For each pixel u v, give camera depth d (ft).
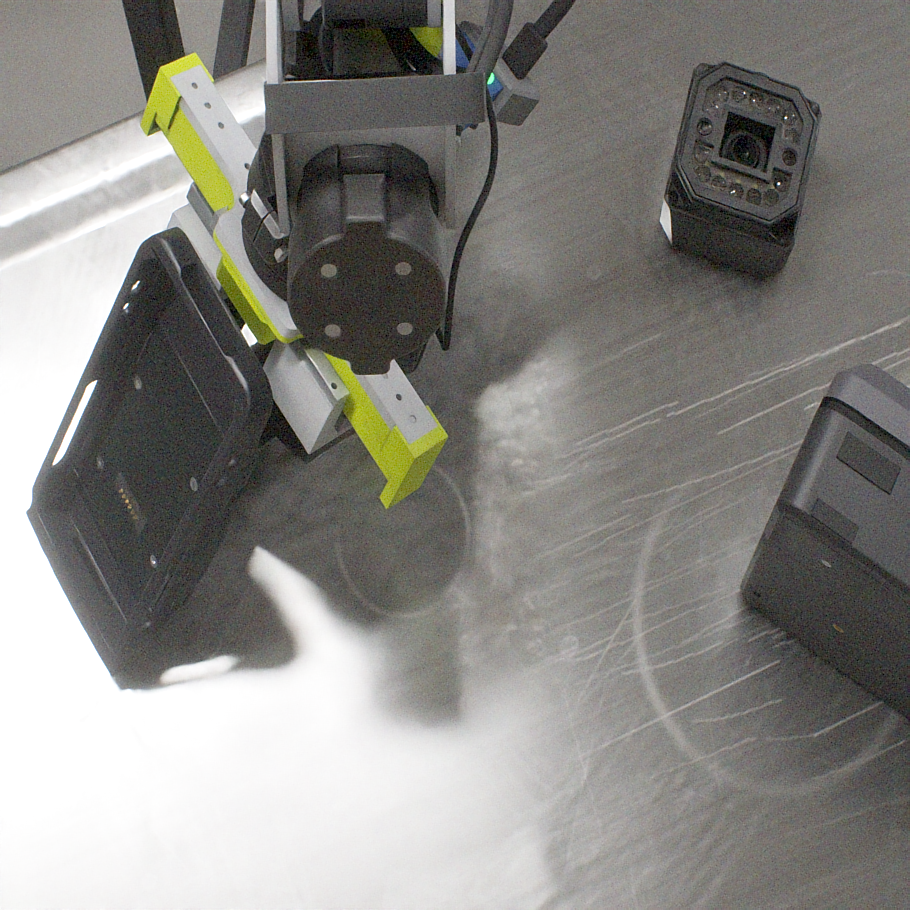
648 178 3.419
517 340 3.341
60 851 3.117
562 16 2.882
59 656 3.195
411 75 2.531
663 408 3.316
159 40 4.652
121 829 3.127
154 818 3.132
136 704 3.177
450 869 3.120
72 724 3.167
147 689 3.184
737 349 3.344
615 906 3.109
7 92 6.279
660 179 3.419
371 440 2.833
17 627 3.205
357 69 2.584
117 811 3.134
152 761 3.155
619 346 3.342
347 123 2.390
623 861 3.127
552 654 3.208
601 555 3.251
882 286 3.376
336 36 2.597
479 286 3.365
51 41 6.326
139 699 3.179
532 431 3.302
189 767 3.153
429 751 3.166
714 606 3.232
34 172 3.383
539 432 3.302
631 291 3.367
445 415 3.306
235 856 3.119
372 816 3.139
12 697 3.177
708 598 3.236
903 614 2.804
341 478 3.277
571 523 3.264
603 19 3.494
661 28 3.491
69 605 3.216
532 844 3.132
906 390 2.814
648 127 3.443
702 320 3.356
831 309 3.364
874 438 2.772
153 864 3.114
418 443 2.786
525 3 3.480
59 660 3.193
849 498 2.754
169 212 3.390
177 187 3.400
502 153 3.426
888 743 3.180
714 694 3.196
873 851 3.137
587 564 3.247
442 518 3.262
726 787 3.159
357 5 2.441
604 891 3.115
